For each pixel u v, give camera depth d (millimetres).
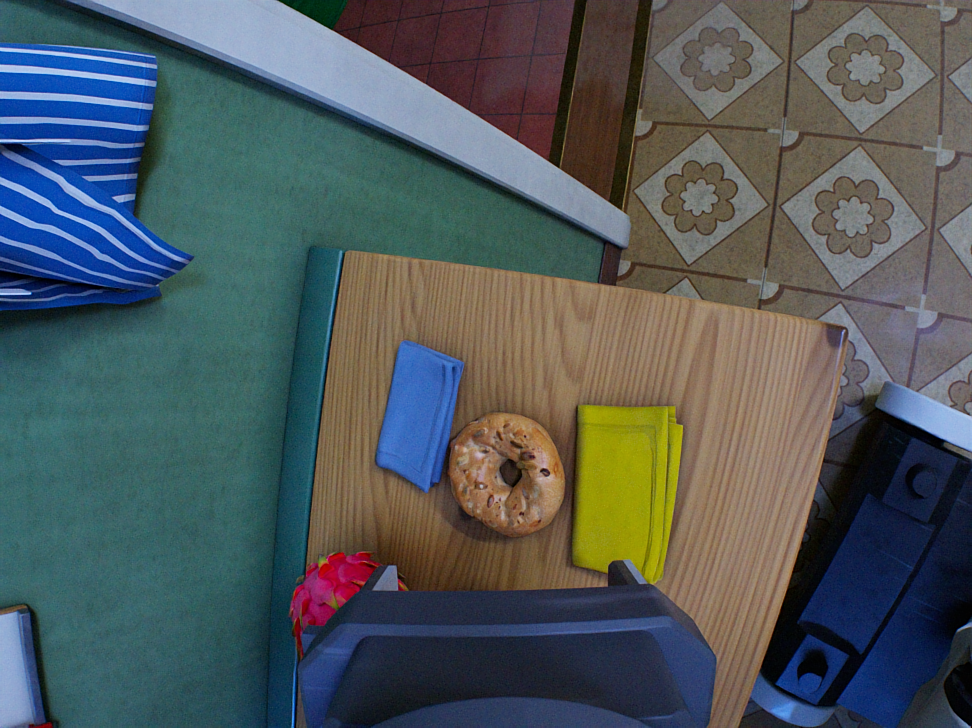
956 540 753
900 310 943
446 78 1440
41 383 347
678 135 1151
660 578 369
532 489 392
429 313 467
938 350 908
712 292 1122
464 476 419
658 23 1164
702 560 360
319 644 154
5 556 333
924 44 894
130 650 431
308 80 471
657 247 1177
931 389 914
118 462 408
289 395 549
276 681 571
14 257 268
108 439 398
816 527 1014
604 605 162
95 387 383
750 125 1076
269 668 576
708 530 359
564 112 1276
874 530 803
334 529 520
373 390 495
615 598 166
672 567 370
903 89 923
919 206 921
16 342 327
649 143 1182
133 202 366
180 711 481
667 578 371
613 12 1215
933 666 755
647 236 1187
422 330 470
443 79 1445
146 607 442
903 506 765
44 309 340
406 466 467
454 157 667
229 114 433
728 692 347
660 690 122
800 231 1035
